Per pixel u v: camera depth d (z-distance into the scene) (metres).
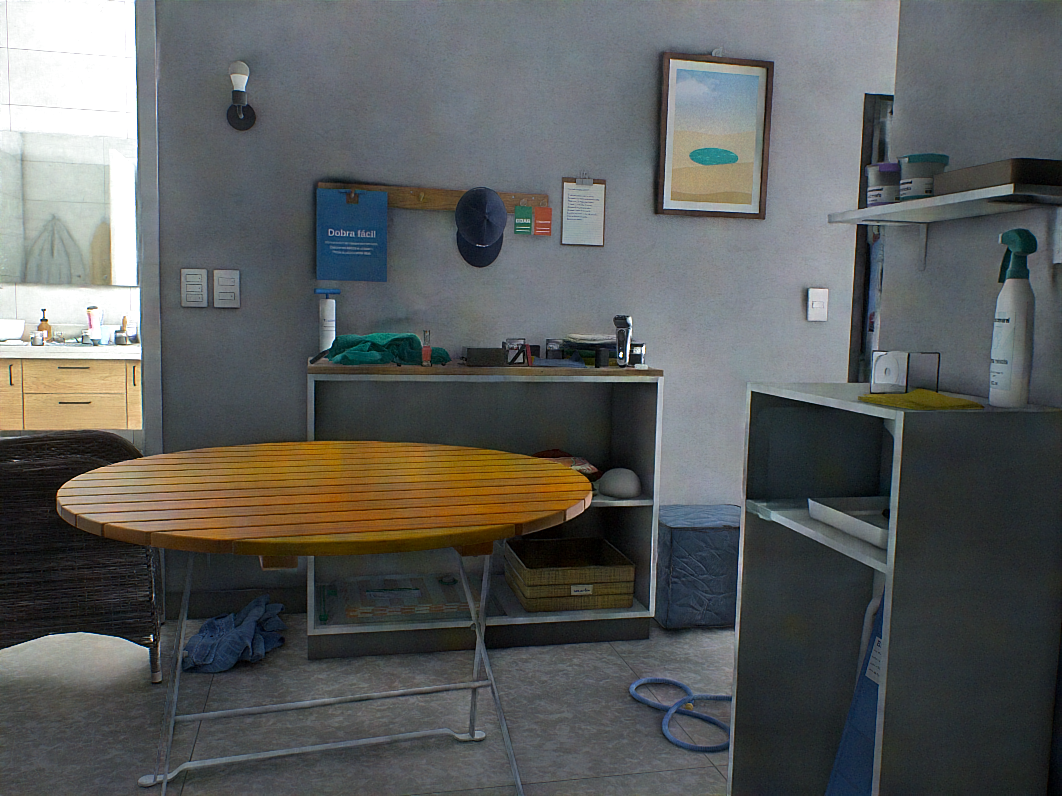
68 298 5.257
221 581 3.121
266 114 2.998
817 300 3.496
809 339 3.516
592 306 3.311
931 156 1.614
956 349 1.688
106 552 2.485
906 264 1.831
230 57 2.956
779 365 3.499
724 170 3.355
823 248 3.489
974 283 1.642
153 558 2.592
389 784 2.066
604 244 3.297
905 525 1.351
